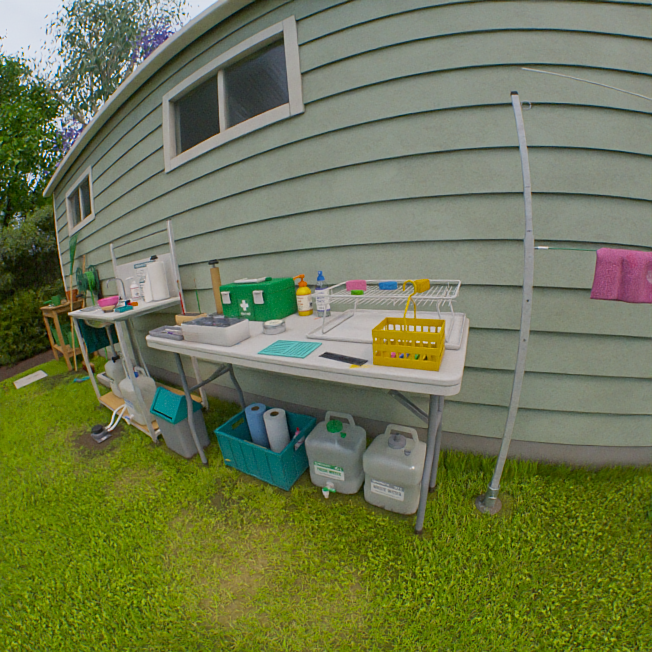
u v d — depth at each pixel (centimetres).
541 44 58.5
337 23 88.2
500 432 109.4
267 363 78.6
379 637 53.9
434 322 67.5
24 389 223.2
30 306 333.6
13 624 31.2
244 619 60.0
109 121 182.9
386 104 93.9
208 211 151.8
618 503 69.8
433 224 101.0
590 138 63.8
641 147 53.9
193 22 103.3
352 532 92.1
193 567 78.3
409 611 60.8
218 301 136.9
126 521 94.7
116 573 68.2
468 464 115.9
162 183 164.8
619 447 82.9
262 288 110.7
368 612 62.1
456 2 64.9
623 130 55.8
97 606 52.8
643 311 69.9
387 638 52.3
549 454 100.4
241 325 92.3
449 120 86.3
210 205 150.1
